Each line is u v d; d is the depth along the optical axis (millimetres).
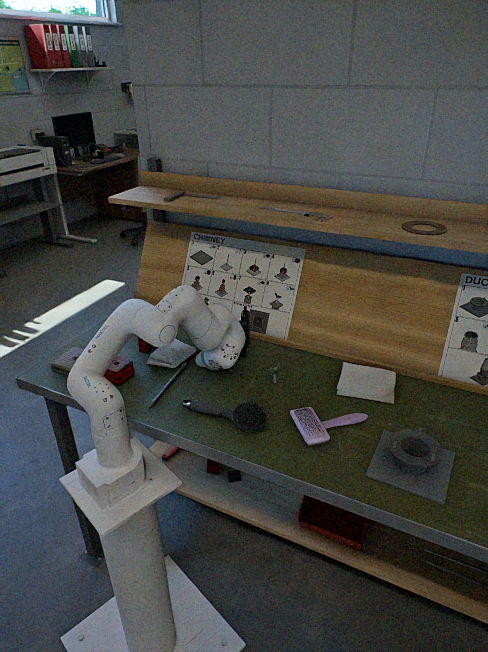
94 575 1732
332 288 1435
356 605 1622
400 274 1356
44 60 4492
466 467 1029
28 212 4305
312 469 1032
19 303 3697
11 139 4591
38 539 1866
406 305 1348
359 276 1403
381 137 1280
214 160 1538
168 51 1444
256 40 1314
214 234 1603
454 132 1197
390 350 1363
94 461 1115
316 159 1386
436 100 1184
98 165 4697
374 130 1280
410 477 1001
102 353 1104
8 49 4367
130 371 1332
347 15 1189
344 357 1393
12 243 4846
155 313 1046
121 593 1277
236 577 1716
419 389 1272
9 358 3012
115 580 1258
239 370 1363
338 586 1681
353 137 1312
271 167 1460
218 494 1746
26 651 1512
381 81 1220
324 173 1394
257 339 1512
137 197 1525
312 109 1329
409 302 1344
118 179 5344
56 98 4953
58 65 4565
